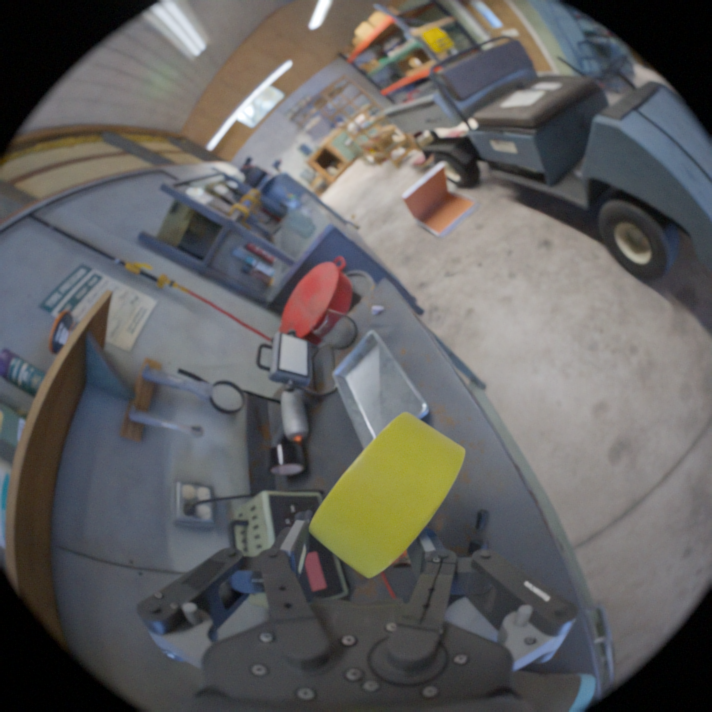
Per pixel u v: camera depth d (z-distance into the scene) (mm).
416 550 99
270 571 69
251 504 413
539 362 1033
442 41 1215
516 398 1065
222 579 59
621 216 543
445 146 1421
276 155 4455
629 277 730
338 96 3625
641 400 600
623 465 581
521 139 748
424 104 1017
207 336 847
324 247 1165
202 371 733
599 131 310
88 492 249
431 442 131
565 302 1001
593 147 403
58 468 207
